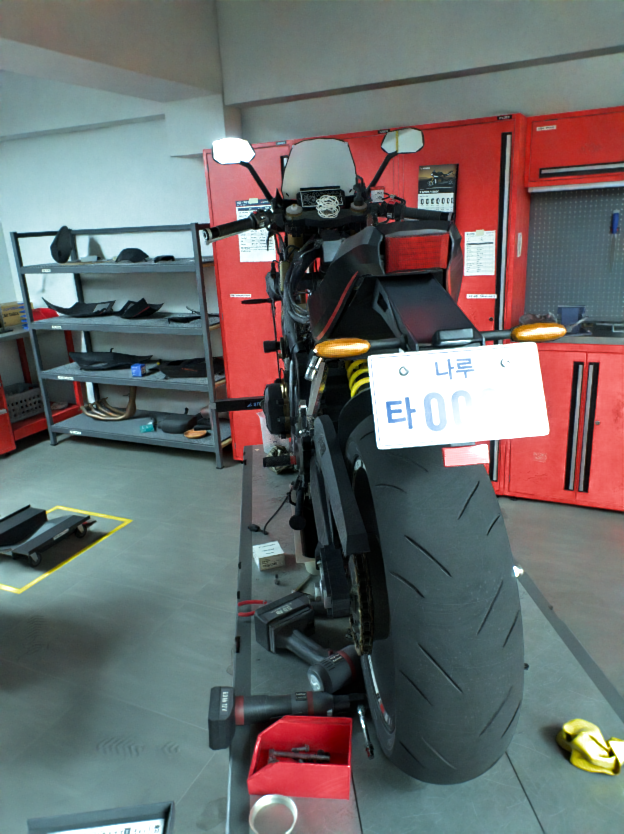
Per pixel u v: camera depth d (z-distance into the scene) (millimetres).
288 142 3581
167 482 4213
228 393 4286
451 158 3240
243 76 3879
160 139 4469
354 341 811
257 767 1148
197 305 4758
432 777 933
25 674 2476
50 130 4660
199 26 3703
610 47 3074
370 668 1255
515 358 784
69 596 2977
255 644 1482
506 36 3231
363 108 3817
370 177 3443
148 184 4622
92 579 3109
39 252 5273
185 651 2551
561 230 3537
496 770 1122
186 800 1901
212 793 1918
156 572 3137
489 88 3501
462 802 1066
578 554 3090
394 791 1092
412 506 880
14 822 1867
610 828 1010
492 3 3215
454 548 845
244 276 3961
